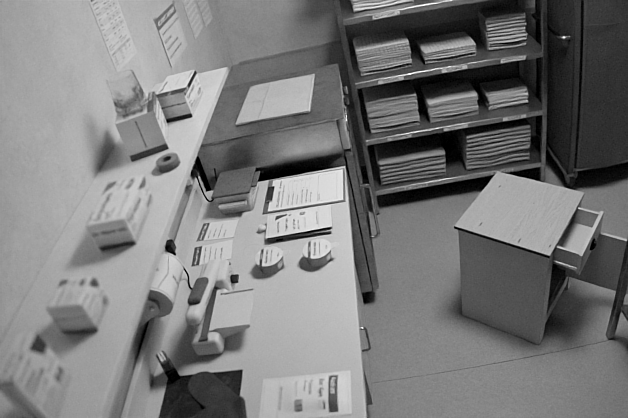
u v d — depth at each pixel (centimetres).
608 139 272.2
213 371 139.9
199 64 247.8
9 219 98.2
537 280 202.2
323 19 299.1
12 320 93.5
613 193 292.6
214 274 154.5
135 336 141.6
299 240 178.7
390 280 278.8
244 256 178.0
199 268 178.0
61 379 75.6
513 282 212.2
